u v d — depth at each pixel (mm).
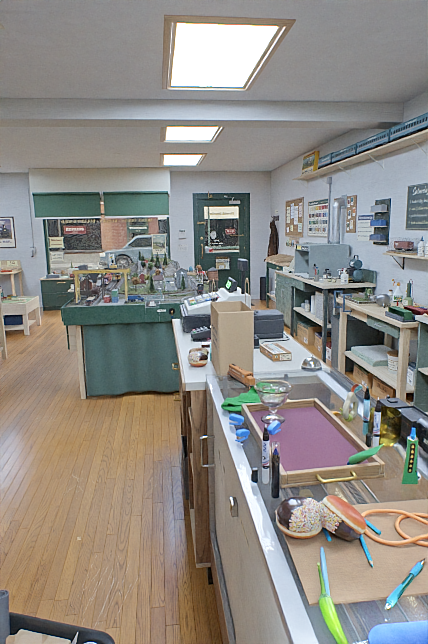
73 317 4030
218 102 4162
